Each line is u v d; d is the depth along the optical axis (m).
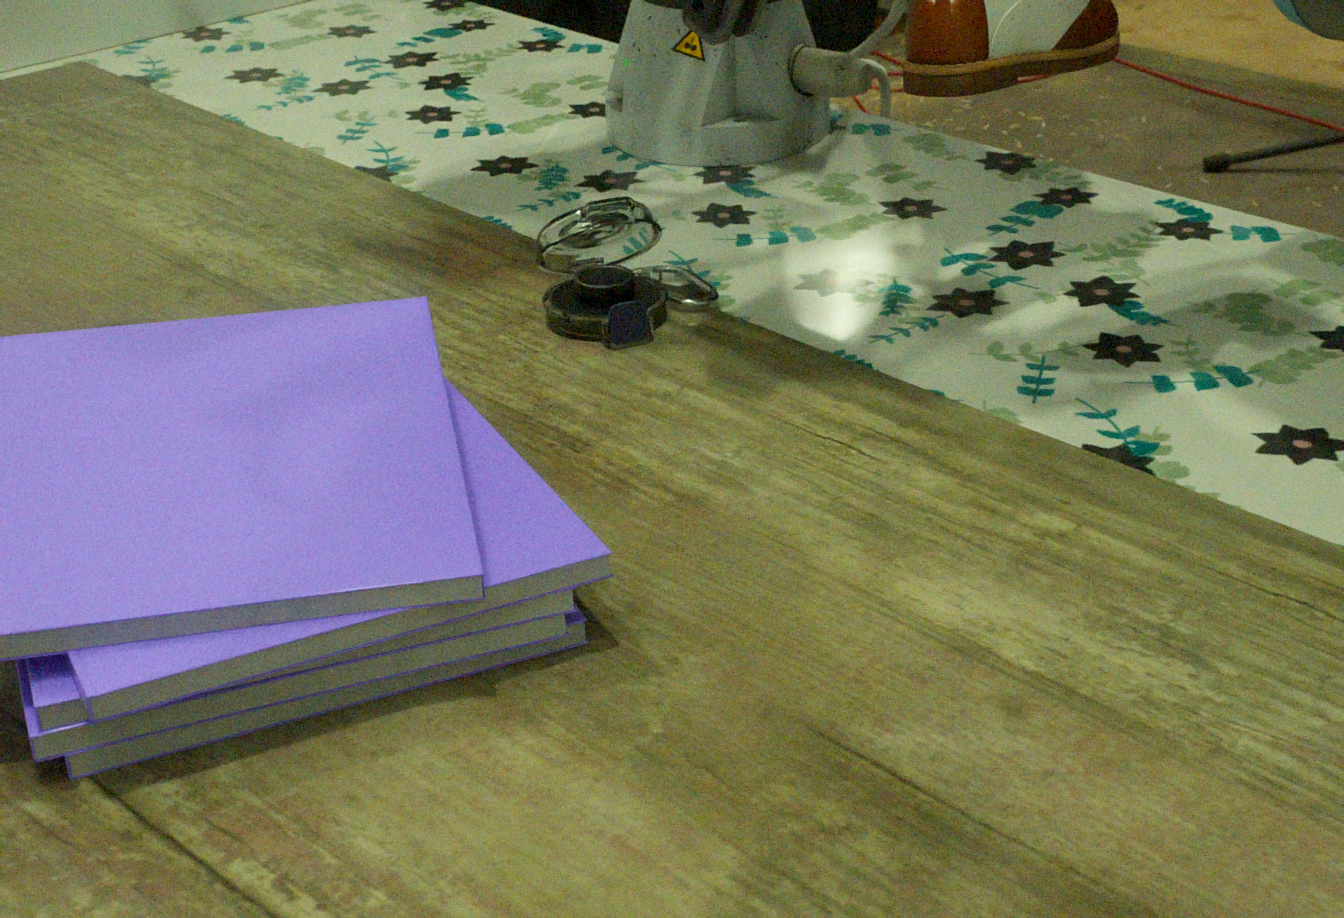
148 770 0.629
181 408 0.749
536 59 1.296
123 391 0.764
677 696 0.654
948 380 0.862
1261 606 0.691
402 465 0.704
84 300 0.961
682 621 0.694
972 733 0.631
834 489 0.774
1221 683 0.652
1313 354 0.871
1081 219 1.019
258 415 0.742
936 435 0.811
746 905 0.564
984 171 1.086
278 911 0.569
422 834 0.596
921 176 1.083
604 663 0.672
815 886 0.570
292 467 0.705
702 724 0.640
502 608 0.658
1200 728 0.631
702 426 0.825
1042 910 0.559
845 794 0.606
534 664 0.673
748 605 0.702
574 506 0.768
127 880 0.584
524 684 0.663
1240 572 0.711
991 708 0.643
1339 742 0.623
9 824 0.609
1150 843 0.583
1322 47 3.999
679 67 1.097
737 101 1.109
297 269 0.988
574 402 0.848
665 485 0.781
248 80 1.272
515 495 0.701
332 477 0.697
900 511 0.757
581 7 4.380
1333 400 0.832
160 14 1.357
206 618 0.627
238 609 0.628
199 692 0.617
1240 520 0.743
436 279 0.972
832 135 1.148
